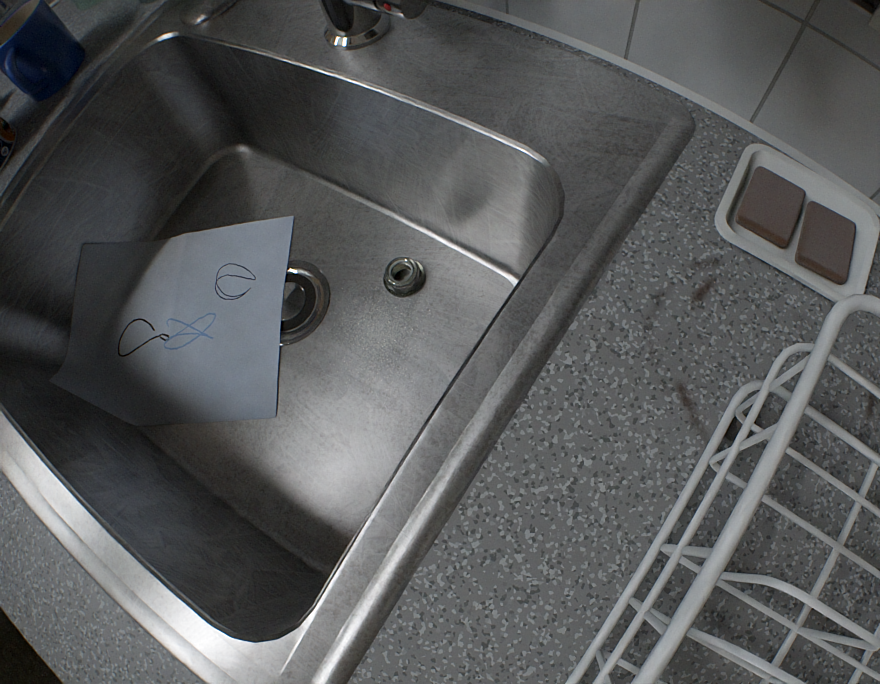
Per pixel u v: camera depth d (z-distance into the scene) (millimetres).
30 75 293
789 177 299
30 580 274
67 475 290
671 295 295
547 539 278
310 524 448
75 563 276
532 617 272
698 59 280
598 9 281
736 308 294
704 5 238
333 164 454
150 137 412
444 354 467
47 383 388
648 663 151
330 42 317
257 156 500
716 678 267
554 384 288
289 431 459
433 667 269
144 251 485
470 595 274
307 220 487
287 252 480
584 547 277
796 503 279
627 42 297
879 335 292
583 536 278
